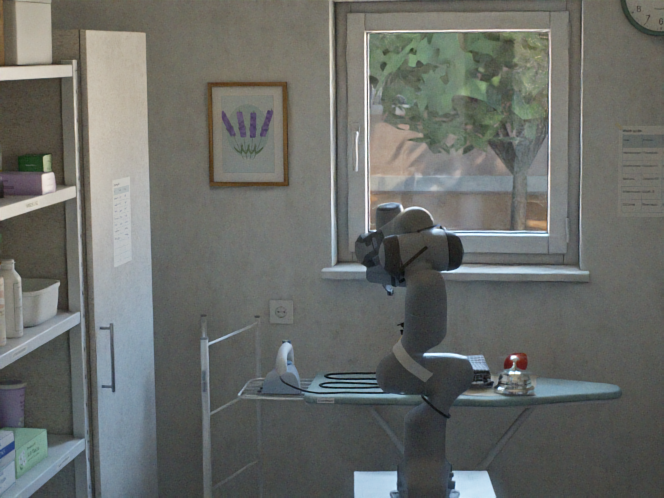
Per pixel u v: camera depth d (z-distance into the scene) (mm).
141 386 4235
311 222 4724
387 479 4009
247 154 4714
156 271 4822
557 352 4664
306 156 4698
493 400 4197
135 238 4161
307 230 4730
